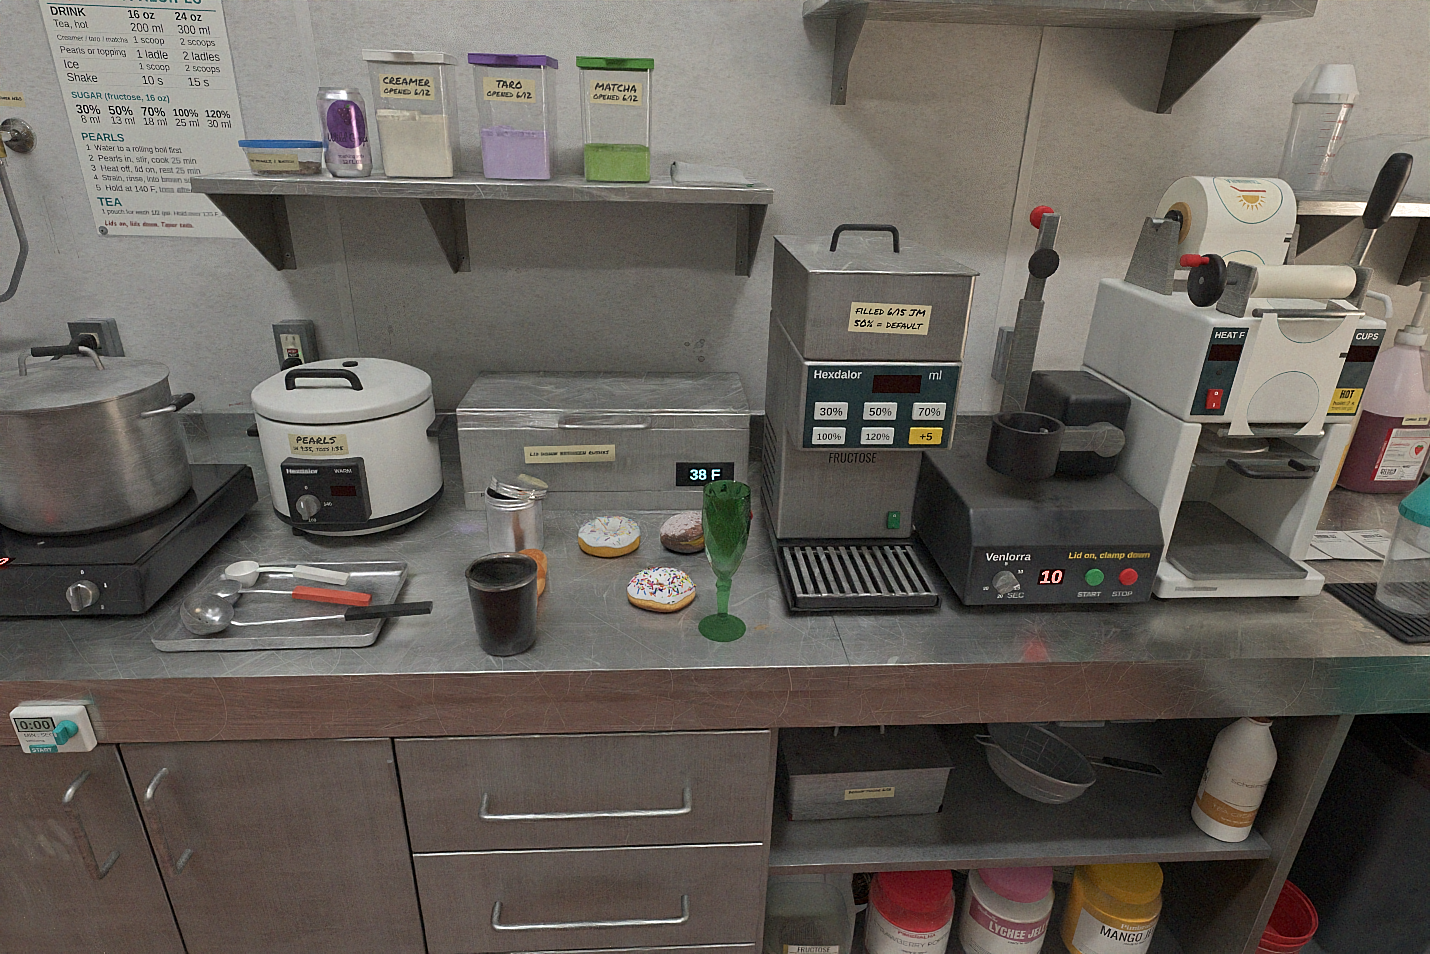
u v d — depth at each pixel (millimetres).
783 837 1304
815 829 1320
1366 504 1543
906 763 1314
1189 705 1117
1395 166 1086
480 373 1536
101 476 1127
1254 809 1288
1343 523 1466
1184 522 1336
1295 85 1464
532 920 1209
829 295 1013
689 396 1442
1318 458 1172
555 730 1068
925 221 1519
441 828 1128
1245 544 1271
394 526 1333
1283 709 1130
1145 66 1436
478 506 1425
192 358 1536
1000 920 1419
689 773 1116
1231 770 1272
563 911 1206
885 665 1054
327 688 1016
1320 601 1221
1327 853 1510
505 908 1196
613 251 1506
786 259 1164
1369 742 1388
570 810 1129
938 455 1307
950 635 1117
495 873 1167
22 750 1034
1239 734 1267
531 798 1116
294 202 1439
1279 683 1111
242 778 1073
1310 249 1584
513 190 1222
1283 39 1432
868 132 1451
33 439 1076
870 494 1249
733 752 1106
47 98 1353
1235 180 1190
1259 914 1337
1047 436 1103
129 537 1144
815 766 1303
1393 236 1584
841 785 1306
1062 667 1073
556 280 1520
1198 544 1267
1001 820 1347
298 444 1225
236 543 1302
